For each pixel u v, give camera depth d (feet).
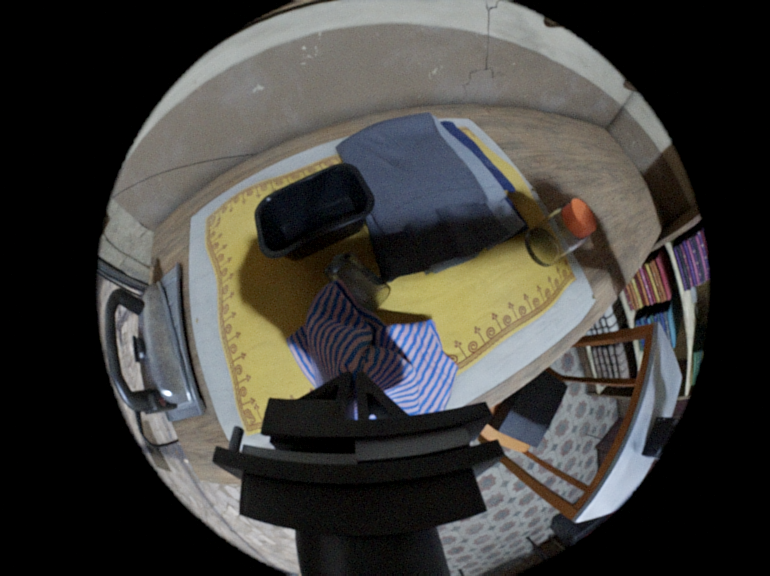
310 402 0.233
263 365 0.715
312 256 0.843
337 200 0.906
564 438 3.107
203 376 0.695
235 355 0.707
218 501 2.001
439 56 0.844
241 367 0.699
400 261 0.801
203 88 0.398
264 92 0.690
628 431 0.601
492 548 2.189
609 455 0.622
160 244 0.839
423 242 0.829
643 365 0.770
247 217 0.874
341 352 0.451
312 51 0.585
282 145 1.065
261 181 0.927
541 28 0.452
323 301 0.622
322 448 0.212
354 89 0.951
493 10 0.401
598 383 2.003
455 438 0.211
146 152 0.390
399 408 0.323
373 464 0.174
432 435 0.215
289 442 0.206
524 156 1.172
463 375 0.776
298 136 1.091
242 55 0.377
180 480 1.802
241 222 0.865
